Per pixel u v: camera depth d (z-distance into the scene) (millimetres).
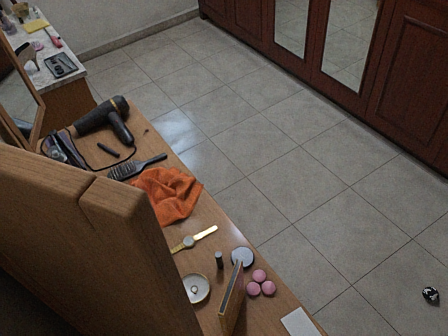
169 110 2750
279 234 1981
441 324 1615
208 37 3384
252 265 1063
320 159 2299
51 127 1849
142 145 1432
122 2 3183
